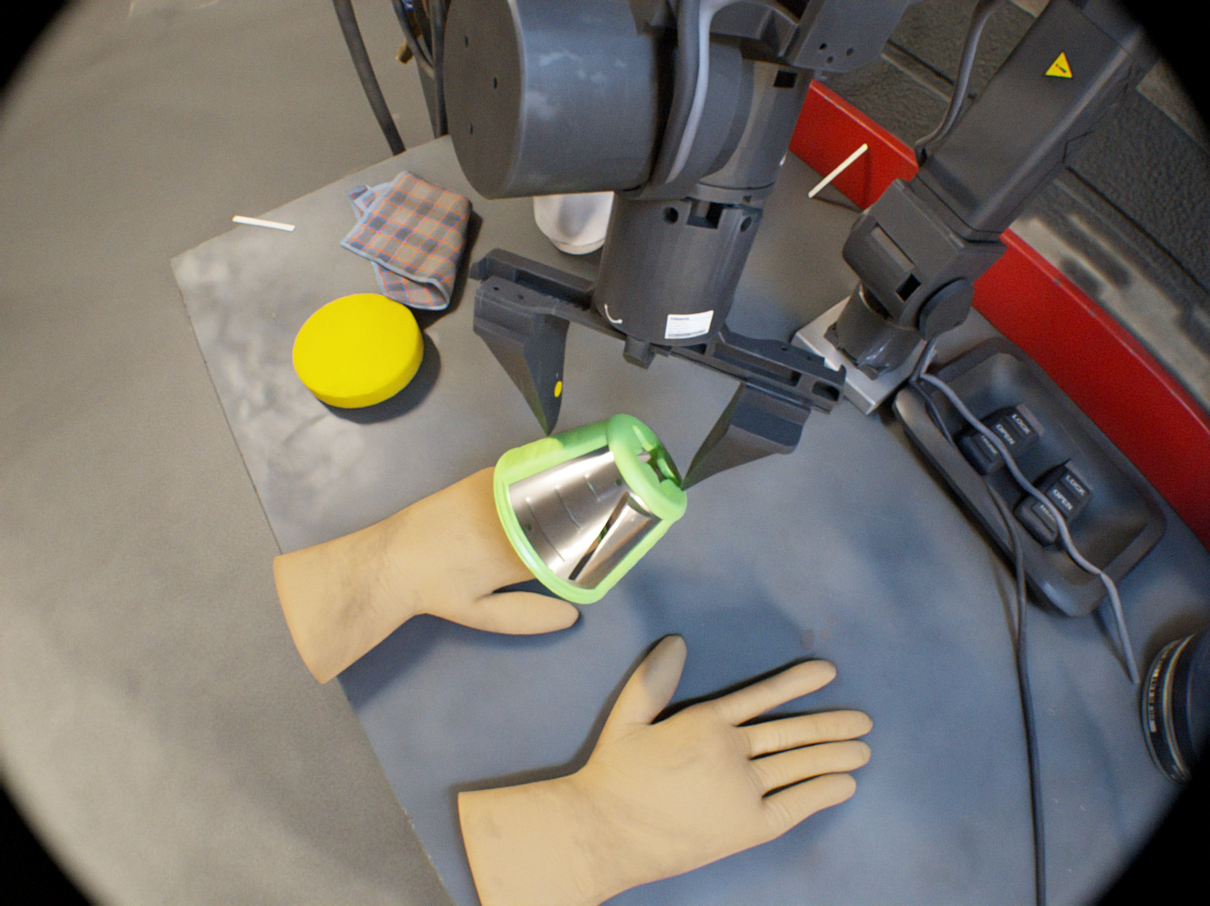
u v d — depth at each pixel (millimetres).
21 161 1974
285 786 1082
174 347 1548
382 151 1903
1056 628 380
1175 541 407
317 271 519
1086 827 321
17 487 1355
